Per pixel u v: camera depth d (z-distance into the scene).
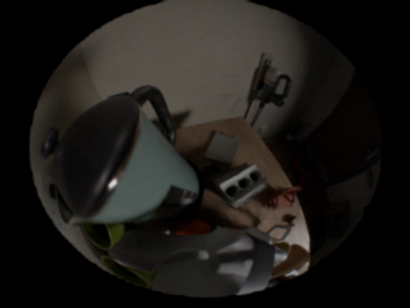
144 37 0.139
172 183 0.080
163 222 0.171
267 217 0.173
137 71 0.286
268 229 0.153
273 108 0.834
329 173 0.821
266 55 0.310
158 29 0.121
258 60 0.364
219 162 0.259
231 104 0.668
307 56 0.249
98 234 0.064
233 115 0.785
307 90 0.653
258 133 1.216
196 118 0.699
